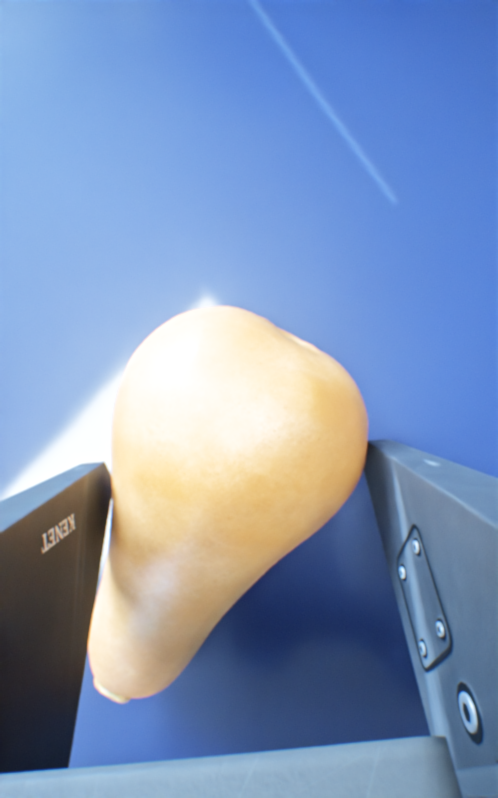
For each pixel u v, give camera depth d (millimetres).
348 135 167
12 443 156
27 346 158
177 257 162
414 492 90
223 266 162
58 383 158
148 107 164
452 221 167
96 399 158
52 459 156
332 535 159
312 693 156
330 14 169
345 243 165
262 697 156
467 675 71
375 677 158
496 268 167
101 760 152
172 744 153
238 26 167
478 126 169
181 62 165
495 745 63
